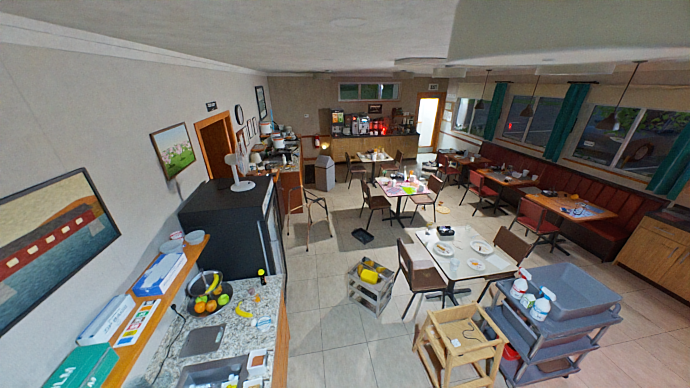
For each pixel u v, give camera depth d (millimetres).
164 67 1609
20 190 760
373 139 6896
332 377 2009
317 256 3392
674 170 2784
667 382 1974
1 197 713
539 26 373
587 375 2021
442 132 7708
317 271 3125
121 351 890
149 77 1443
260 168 4171
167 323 1435
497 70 4919
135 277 1211
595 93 3578
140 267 1251
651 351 2199
